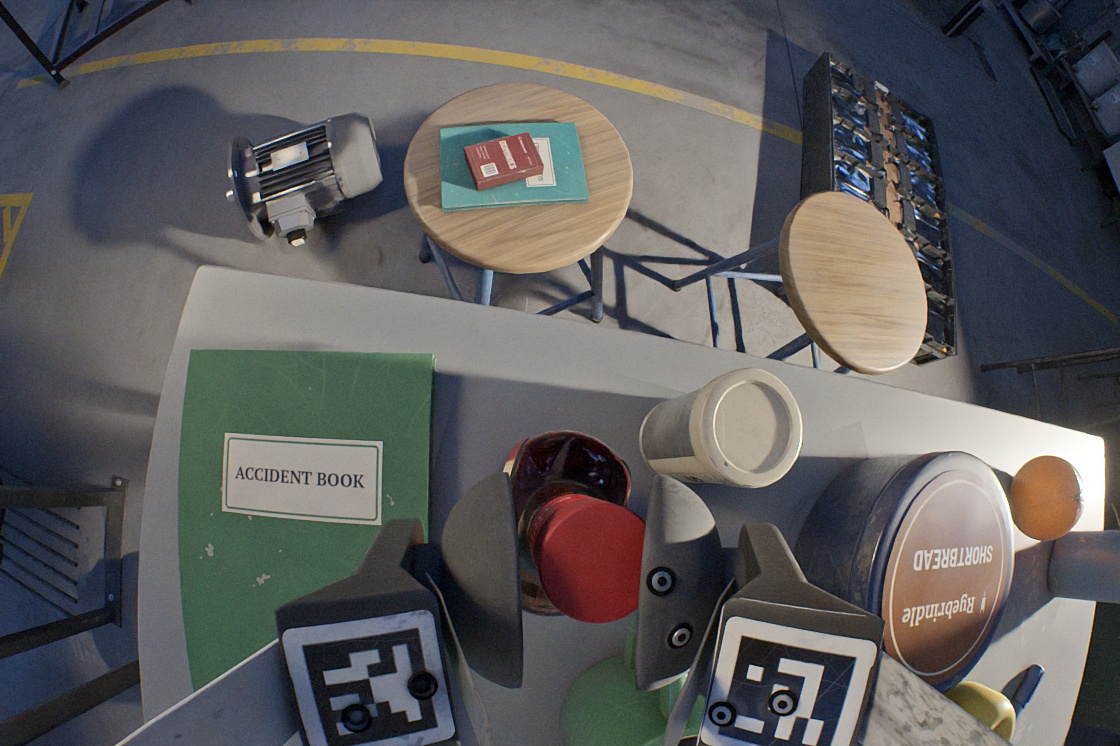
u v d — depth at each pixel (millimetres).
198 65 1015
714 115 1259
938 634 192
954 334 1074
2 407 704
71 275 828
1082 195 1883
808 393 284
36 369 758
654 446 235
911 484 206
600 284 878
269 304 237
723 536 256
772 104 1322
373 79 1096
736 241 1171
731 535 256
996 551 210
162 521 199
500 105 611
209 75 1015
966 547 205
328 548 207
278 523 205
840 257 662
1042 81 2132
